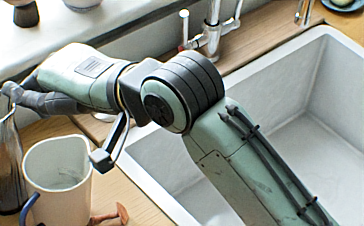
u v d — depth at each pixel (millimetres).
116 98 746
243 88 1296
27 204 900
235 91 1281
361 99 1409
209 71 685
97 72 779
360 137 1459
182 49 1221
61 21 1114
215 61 1282
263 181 667
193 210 1333
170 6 1273
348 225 1337
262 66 1307
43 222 970
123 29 1218
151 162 1221
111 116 1153
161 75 670
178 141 1244
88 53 817
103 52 1167
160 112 679
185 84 667
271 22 1393
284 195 671
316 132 1515
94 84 767
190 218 1039
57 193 906
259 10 1419
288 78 1408
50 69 804
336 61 1419
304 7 1028
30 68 1111
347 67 1401
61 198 916
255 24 1383
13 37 1075
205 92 679
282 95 1437
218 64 1284
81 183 917
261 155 671
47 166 1001
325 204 1371
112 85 744
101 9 1146
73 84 782
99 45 1155
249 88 1313
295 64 1392
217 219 1322
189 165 1331
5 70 1025
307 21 1046
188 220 1036
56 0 1153
